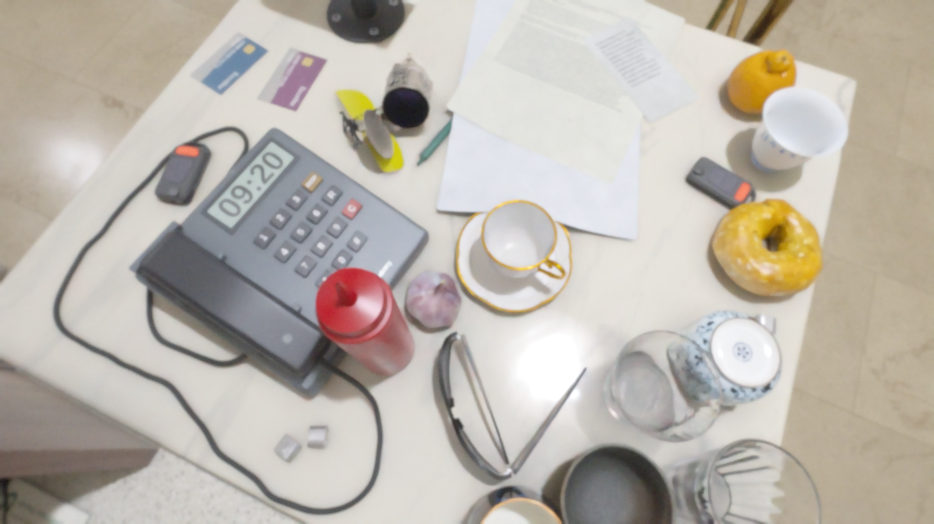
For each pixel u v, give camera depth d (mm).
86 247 525
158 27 1619
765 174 573
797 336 505
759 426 473
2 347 491
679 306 515
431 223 545
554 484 453
